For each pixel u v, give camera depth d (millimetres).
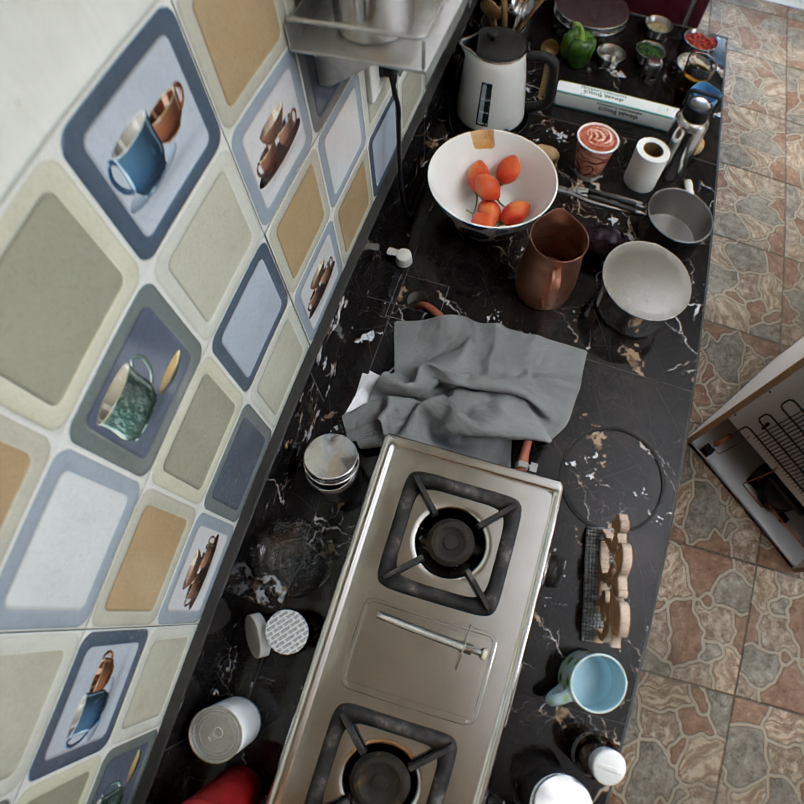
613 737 845
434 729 770
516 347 1080
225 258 579
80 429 427
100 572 504
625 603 803
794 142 2258
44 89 302
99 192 370
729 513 1717
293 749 761
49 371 377
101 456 464
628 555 816
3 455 352
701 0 1411
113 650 562
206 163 487
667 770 1466
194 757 844
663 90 1328
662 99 1317
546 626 910
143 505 554
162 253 468
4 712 409
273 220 657
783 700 1517
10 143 293
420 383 989
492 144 1132
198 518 694
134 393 490
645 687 1548
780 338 1926
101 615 522
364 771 747
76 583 471
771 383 1307
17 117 291
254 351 725
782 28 2536
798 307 1969
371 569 852
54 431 398
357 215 965
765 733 1488
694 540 1691
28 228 321
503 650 807
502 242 1167
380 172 1016
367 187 968
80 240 369
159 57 380
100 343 423
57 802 517
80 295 386
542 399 1023
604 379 1058
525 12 1209
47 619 438
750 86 2381
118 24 337
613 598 831
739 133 2273
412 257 1157
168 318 508
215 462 700
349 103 765
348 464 894
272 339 771
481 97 1153
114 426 473
